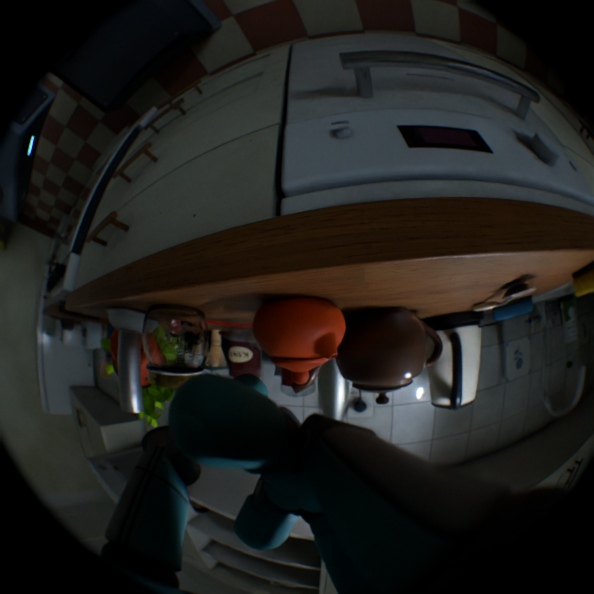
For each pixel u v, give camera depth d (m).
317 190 0.152
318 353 0.157
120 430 0.663
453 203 0.096
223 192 0.176
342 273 0.118
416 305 0.240
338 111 0.163
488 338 0.511
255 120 0.201
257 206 0.158
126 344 0.220
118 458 0.521
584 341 0.265
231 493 0.424
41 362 0.591
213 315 0.278
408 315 0.237
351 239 0.110
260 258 0.123
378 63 0.111
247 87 0.273
